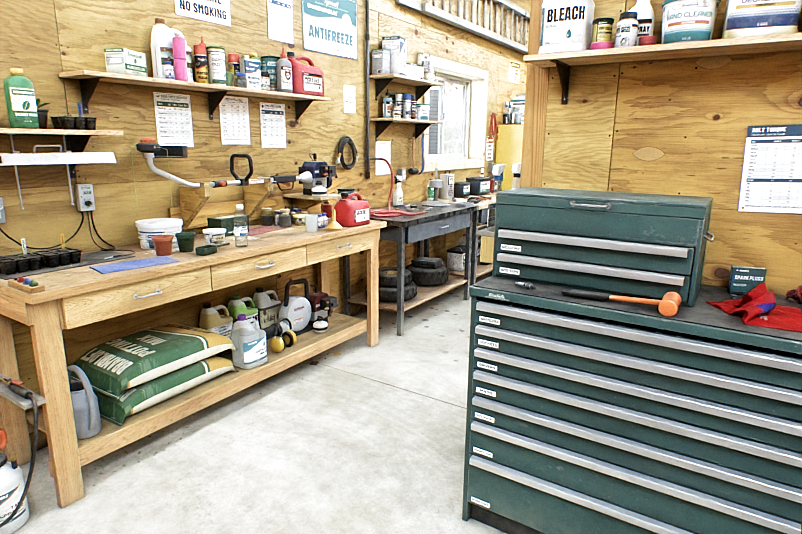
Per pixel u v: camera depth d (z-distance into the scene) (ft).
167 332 8.966
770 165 5.633
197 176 9.935
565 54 5.948
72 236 8.088
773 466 4.689
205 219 10.125
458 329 13.659
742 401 4.730
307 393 10.111
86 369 8.039
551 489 5.842
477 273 16.811
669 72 5.999
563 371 5.518
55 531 6.493
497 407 6.030
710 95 5.825
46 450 8.178
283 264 9.543
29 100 6.847
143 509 6.895
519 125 20.407
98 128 8.331
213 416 9.234
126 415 7.736
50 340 6.495
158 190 9.315
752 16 5.100
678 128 6.050
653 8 5.972
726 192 5.907
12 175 7.443
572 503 5.827
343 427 8.922
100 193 8.488
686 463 5.008
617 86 6.321
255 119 10.902
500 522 6.554
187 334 8.876
